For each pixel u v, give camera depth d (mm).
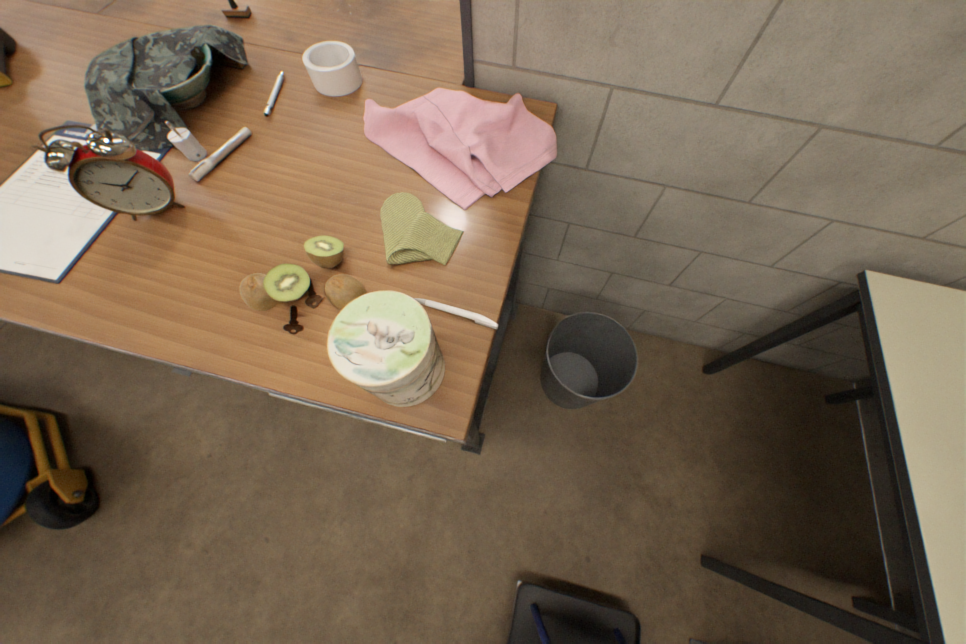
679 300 1257
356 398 463
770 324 1253
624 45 603
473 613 1131
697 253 1018
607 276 1232
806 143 674
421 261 554
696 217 901
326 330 501
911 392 711
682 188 833
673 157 767
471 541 1211
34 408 1342
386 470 1294
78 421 1328
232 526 1206
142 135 624
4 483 1092
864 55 539
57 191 582
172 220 570
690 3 534
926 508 624
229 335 493
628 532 1238
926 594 583
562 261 1217
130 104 594
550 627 1032
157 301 511
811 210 802
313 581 1151
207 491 1247
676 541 1232
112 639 1076
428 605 1135
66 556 1157
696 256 1031
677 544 1228
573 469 1316
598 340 1324
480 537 1217
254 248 553
